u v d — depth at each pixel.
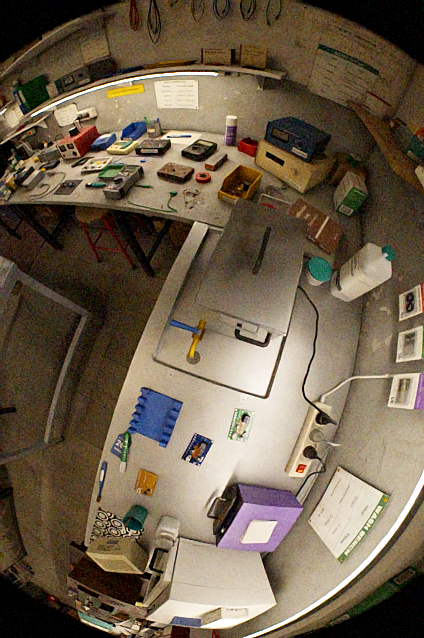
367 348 0.504
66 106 0.592
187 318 0.567
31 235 1.580
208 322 0.467
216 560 0.302
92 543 0.319
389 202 0.473
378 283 0.428
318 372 0.535
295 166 0.608
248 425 0.498
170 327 0.560
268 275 0.368
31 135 0.776
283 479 0.456
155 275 1.449
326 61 0.214
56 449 1.104
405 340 0.318
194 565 0.267
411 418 0.250
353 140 0.559
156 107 0.696
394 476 0.210
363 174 0.611
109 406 1.219
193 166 0.735
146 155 0.767
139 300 1.402
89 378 1.261
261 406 0.513
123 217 0.839
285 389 0.524
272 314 0.350
